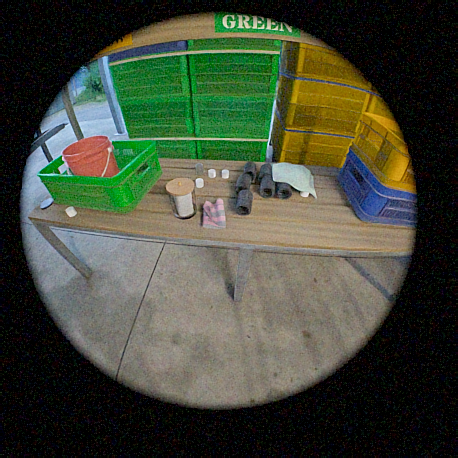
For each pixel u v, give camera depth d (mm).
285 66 1367
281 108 1529
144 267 1014
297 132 1326
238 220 570
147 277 967
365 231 521
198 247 1115
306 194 646
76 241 1154
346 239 501
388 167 425
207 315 819
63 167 2031
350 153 633
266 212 596
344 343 682
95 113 4434
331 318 777
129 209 589
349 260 1010
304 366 637
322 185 710
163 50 994
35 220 607
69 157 497
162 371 641
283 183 630
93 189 544
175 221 572
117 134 2794
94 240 1162
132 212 608
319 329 746
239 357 684
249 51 966
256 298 875
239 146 1419
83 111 4976
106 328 758
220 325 785
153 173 708
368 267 964
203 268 1007
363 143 547
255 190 690
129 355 679
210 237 522
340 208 604
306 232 527
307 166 828
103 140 615
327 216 576
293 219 570
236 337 745
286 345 709
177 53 1004
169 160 894
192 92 1177
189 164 857
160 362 667
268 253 1073
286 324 776
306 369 626
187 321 799
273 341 725
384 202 477
